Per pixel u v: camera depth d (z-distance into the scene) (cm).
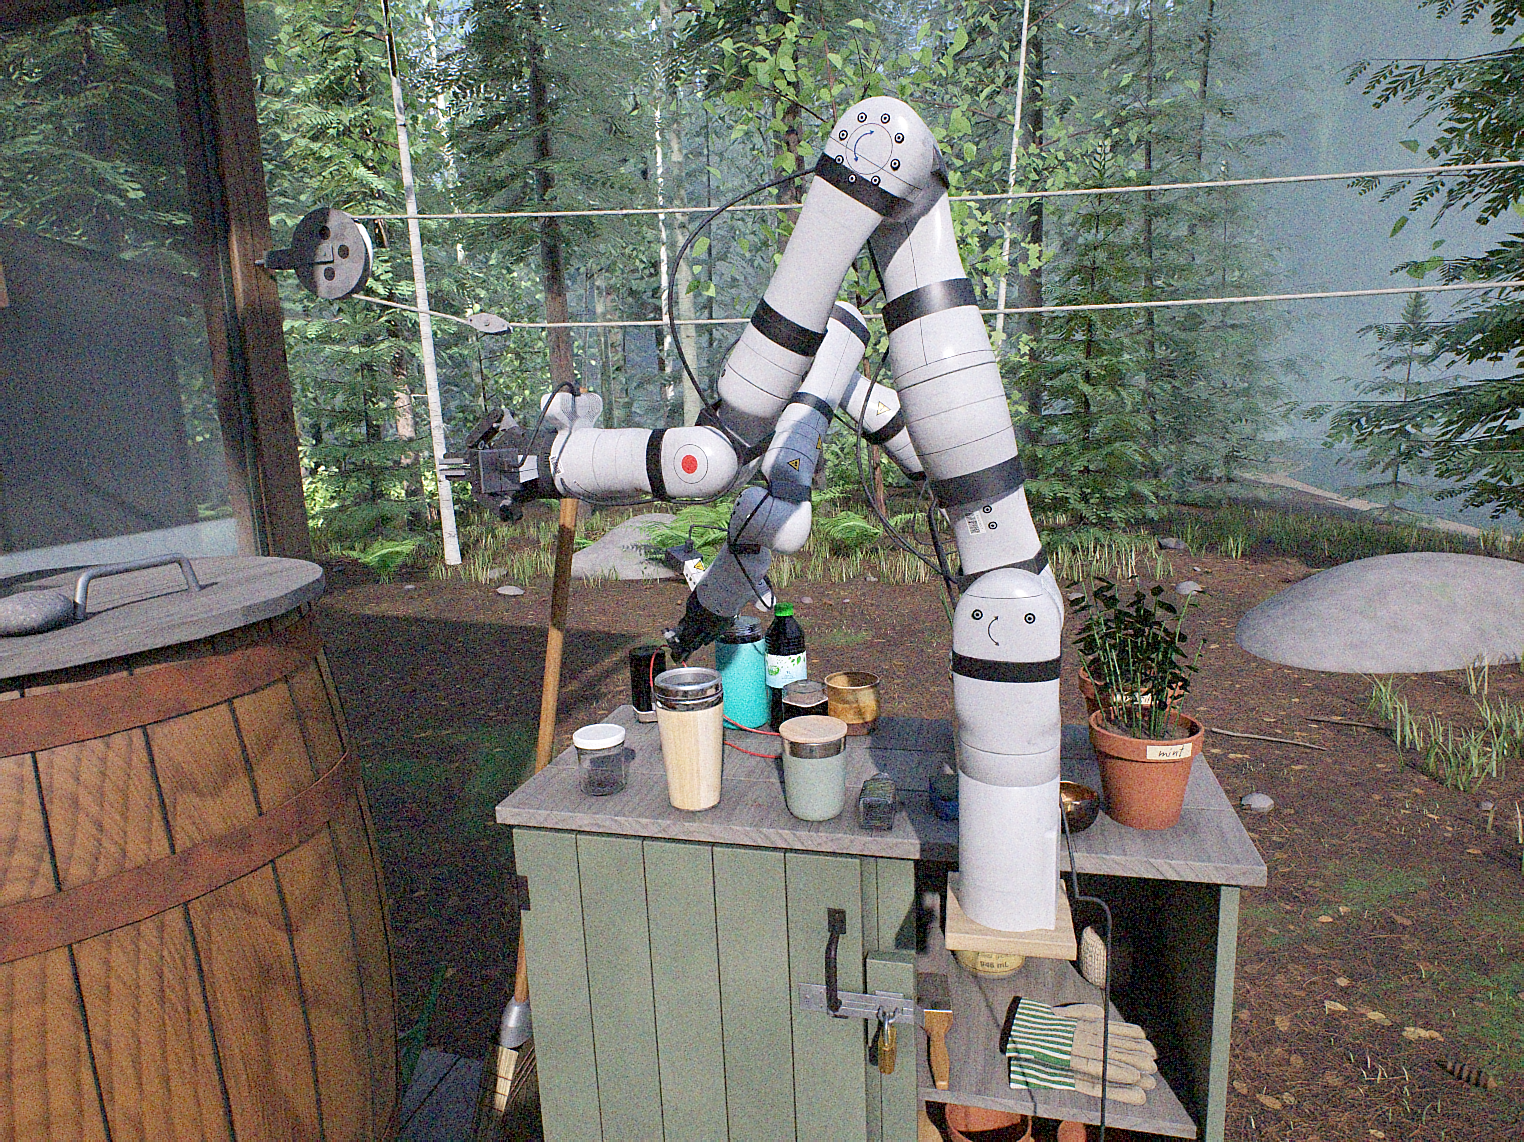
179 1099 73.3
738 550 117.2
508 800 119.5
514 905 118.8
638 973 116.7
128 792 71.1
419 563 941.2
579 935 118.0
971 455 78.2
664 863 112.7
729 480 86.3
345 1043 88.1
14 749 66.3
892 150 73.4
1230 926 98.3
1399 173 113.6
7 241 409.7
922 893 148.5
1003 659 77.6
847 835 105.8
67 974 68.0
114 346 486.2
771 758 130.1
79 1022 68.4
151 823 72.2
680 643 135.7
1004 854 80.8
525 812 116.6
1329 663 417.2
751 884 110.1
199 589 87.2
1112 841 101.3
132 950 70.7
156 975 71.9
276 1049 80.0
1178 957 120.2
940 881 147.4
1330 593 454.8
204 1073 74.7
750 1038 114.1
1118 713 108.7
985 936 81.5
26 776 66.8
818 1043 111.7
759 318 82.0
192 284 505.7
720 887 111.3
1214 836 101.3
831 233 76.9
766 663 138.9
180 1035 73.1
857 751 131.4
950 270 79.9
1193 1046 110.4
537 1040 122.9
